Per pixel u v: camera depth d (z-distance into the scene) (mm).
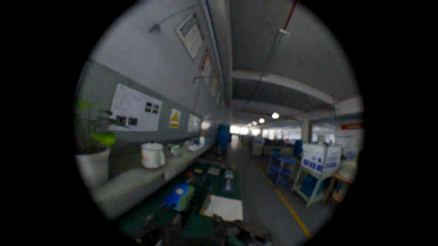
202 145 753
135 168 176
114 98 153
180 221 63
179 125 677
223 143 2972
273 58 1028
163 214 248
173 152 395
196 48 712
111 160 130
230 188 630
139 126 300
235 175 942
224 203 459
